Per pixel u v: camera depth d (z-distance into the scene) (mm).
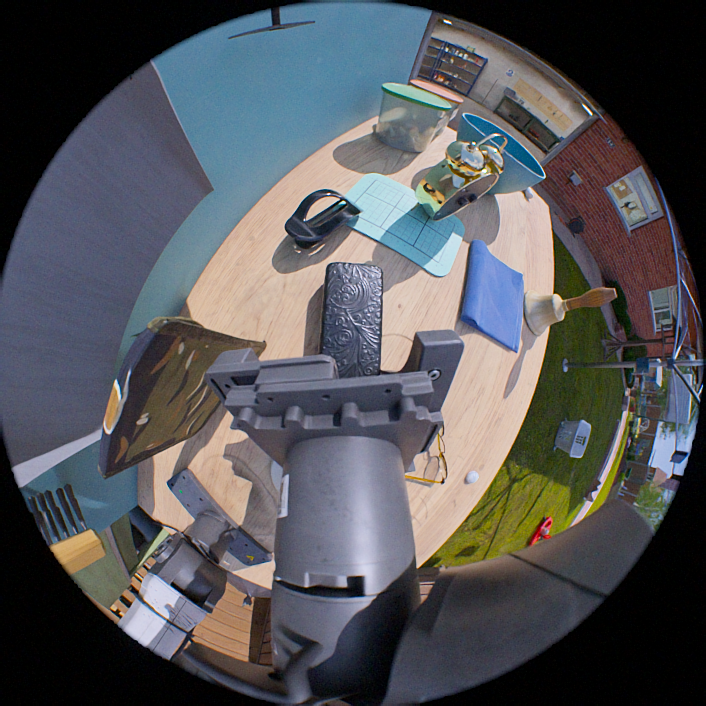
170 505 182
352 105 168
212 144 88
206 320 203
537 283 248
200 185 89
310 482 57
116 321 82
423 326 224
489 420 228
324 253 218
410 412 60
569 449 981
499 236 244
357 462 62
